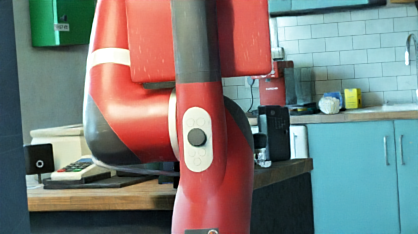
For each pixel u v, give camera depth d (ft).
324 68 19.968
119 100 6.807
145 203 7.823
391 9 19.391
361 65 19.683
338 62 19.853
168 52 6.644
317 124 18.035
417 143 17.382
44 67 18.301
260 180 8.729
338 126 17.892
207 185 6.416
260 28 6.526
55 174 8.667
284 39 20.241
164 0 6.633
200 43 6.431
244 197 6.509
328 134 17.970
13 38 1.540
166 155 6.768
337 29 19.817
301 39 20.108
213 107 6.454
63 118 18.745
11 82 1.531
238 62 6.562
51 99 18.445
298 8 18.967
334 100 18.001
